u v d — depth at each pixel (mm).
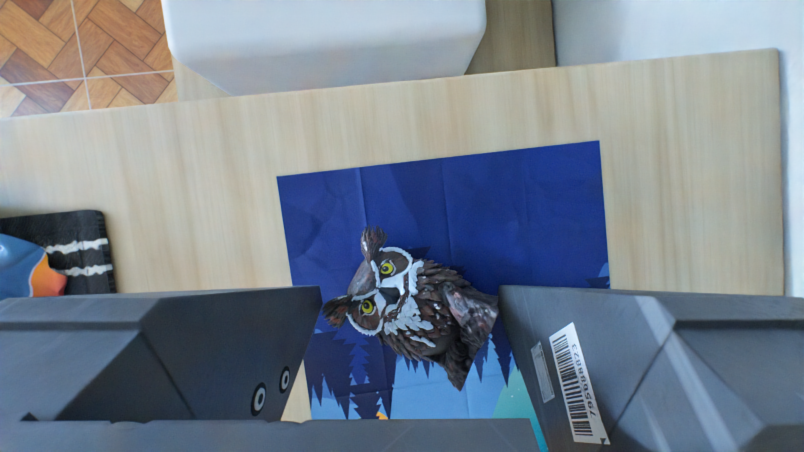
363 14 243
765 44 173
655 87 161
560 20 365
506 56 373
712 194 166
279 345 95
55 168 150
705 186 166
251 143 154
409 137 157
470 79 156
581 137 161
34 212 151
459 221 160
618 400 59
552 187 161
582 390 71
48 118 149
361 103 155
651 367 52
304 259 158
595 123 161
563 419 80
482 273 162
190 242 155
